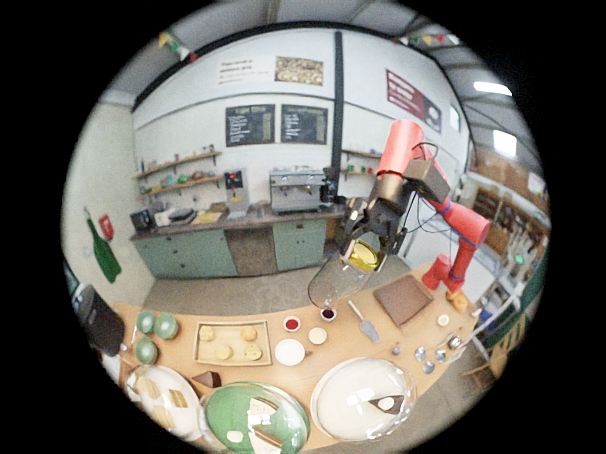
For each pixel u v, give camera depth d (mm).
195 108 1014
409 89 1367
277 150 1652
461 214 327
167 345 287
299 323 504
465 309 414
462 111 1582
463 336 282
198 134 1226
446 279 512
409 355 336
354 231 216
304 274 1967
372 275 1929
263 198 1935
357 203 204
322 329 481
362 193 2318
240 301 1489
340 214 1662
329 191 1822
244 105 1213
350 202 221
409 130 176
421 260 1809
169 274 1443
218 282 1696
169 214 1296
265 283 1784
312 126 1575
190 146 1263
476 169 2585
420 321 469
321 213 1667
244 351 366
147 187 1225
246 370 324
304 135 1619
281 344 414
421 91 1379
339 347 434
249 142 1491
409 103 1545
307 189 1561
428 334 392
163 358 221
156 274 1363
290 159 1758
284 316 566
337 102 1385
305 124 1542
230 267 1667
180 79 636
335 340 464
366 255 239
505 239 1517
